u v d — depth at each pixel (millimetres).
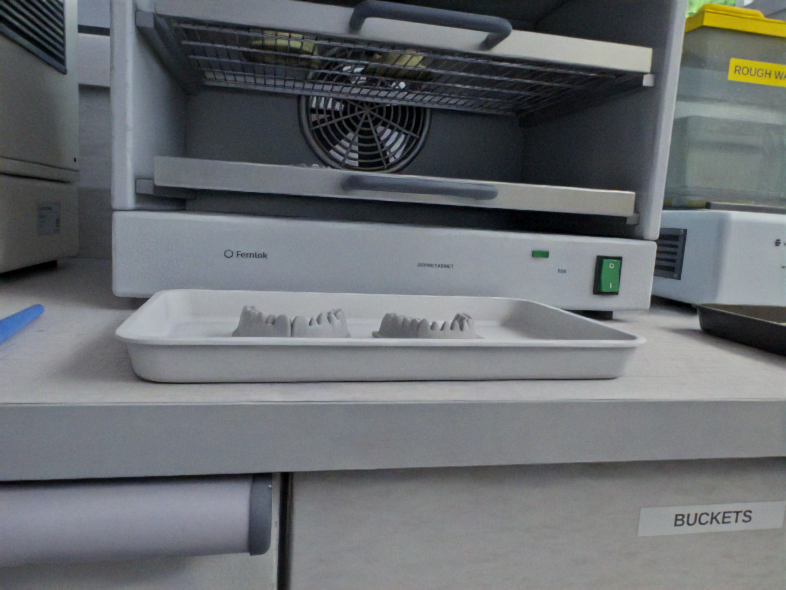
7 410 213
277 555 266
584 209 456
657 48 465
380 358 264
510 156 706
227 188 401
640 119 484
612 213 461
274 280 418
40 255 546
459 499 278
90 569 248
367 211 682
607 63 442
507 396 260
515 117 700
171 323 356
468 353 274
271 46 469
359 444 243
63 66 582
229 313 380
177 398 231
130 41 378
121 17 374
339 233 422
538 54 430
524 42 427
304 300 392
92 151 747
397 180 387
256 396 239
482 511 282
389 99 631
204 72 624
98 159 750
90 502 216
